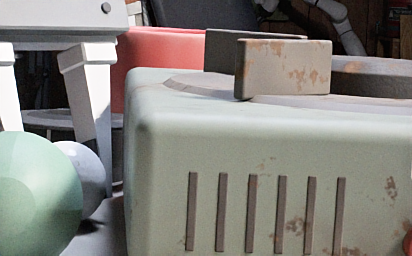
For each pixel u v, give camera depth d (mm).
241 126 394
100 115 582
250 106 434
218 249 397
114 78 741
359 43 5308
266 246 399
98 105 583
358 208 400
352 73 500
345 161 398
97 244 525
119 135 682
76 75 587
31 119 667
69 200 440
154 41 722
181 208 394
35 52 5037
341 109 435
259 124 395
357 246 402
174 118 393
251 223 397
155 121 392
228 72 587
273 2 5454
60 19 567
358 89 499
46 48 580
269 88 462
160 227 394
